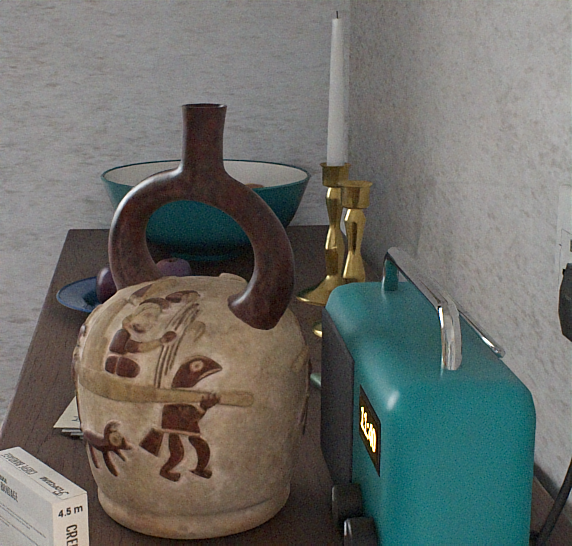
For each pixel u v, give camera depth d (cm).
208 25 180.4
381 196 160.0
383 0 155.9
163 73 181.3
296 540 80.1
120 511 81.0
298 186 158.1
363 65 171.6
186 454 77.0
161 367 76.1
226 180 78.4
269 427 78.8
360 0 173.0
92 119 181.8
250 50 181.9
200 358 75.8
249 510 80.6
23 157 181.9
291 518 83.4
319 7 181.6
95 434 79.5
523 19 97.4
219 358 76.3
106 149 183.0
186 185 79.6
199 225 153.2
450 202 122.7
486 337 70.2
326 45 183.0
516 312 100.9
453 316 66.5
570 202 84.6
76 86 180.4
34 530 70.0
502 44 103.4
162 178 80.9
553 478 92.2
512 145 101.1
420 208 136.6
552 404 92.1
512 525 65.0
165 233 155.2
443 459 63.6
